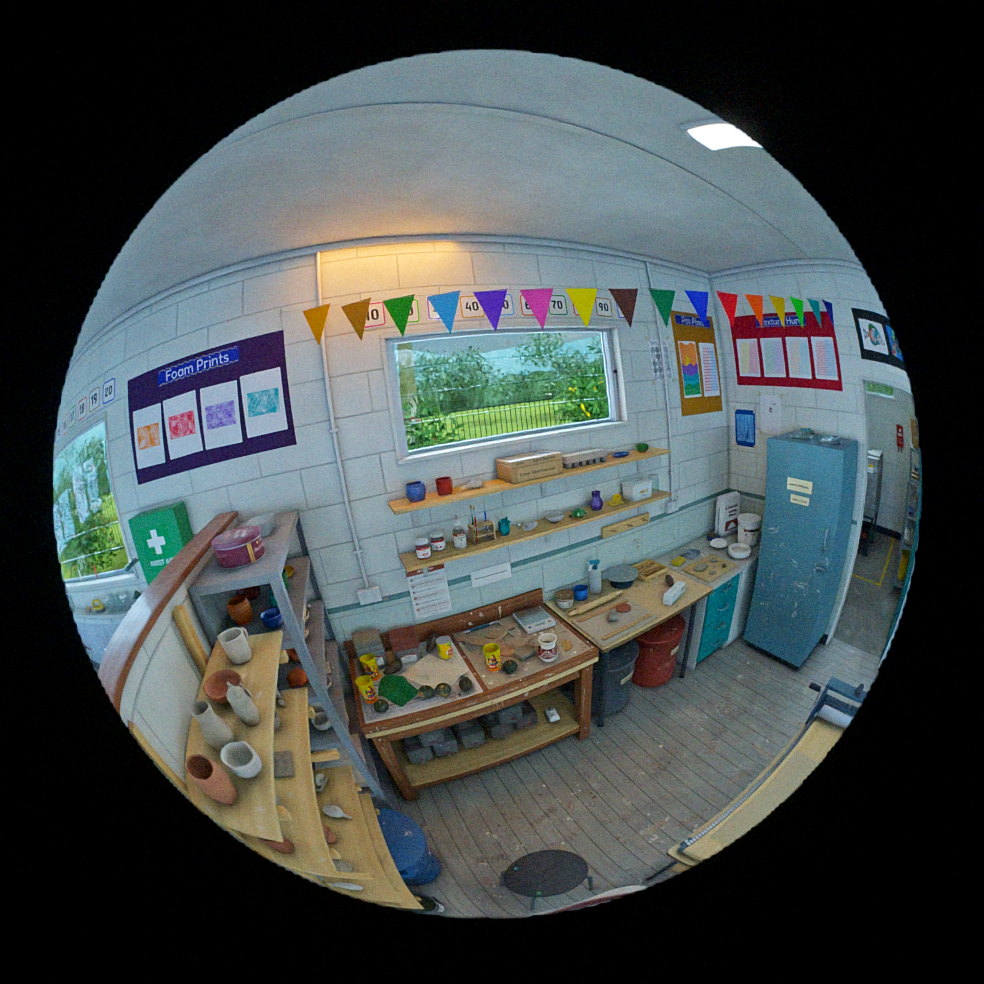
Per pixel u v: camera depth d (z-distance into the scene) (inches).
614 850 42.30
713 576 87.31
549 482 88.07
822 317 64.69
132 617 22.68
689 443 104.05
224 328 57.40
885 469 111.16
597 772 66.28
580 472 81.22
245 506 64.92
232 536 42.70
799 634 71.72
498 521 81.03
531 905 25.26
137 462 53.51
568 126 31.04
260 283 58.36
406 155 36.62
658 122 25.79
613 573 95.22
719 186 40.50
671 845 37.68
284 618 40.13
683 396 100.38
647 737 73.00
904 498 93.33
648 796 55.05
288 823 18.94
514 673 68.23
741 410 104.09
